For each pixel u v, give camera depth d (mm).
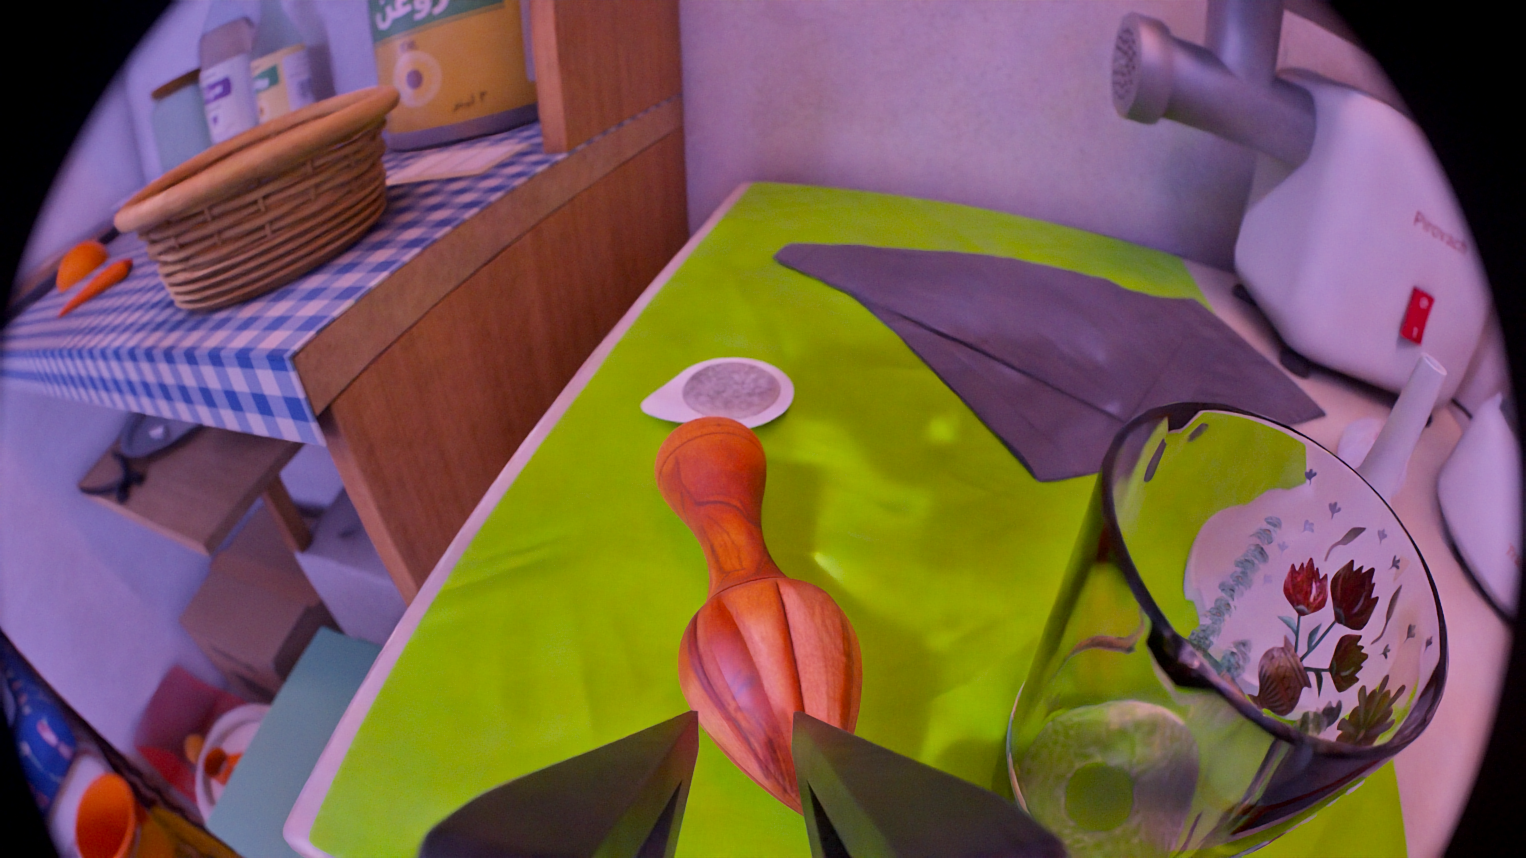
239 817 529
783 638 165
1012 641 219
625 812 81
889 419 306
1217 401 322
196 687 1011
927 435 297
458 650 218
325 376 237
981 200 538
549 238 389
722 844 173
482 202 318
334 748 188
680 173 573
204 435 759
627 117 444
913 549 247
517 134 442
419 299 286
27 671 777
